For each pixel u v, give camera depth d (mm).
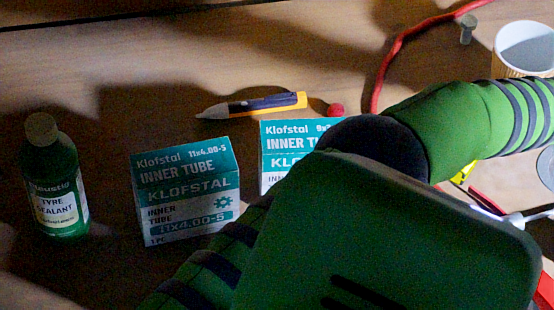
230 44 1651
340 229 360
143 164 1365
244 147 1552
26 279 1405
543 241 1520
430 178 1016
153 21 1659
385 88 1637
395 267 357
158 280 1424
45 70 1588
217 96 1596
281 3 1707
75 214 1392
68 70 1592
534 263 369
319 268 362
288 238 364
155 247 1450
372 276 358
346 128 978
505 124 1103
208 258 906
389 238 357
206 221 1445
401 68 1661
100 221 1462
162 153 1377
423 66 1668
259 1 1742
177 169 1367
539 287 1417
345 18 1704
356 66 1654
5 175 1485
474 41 1707
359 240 359
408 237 355
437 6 1738
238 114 1569
